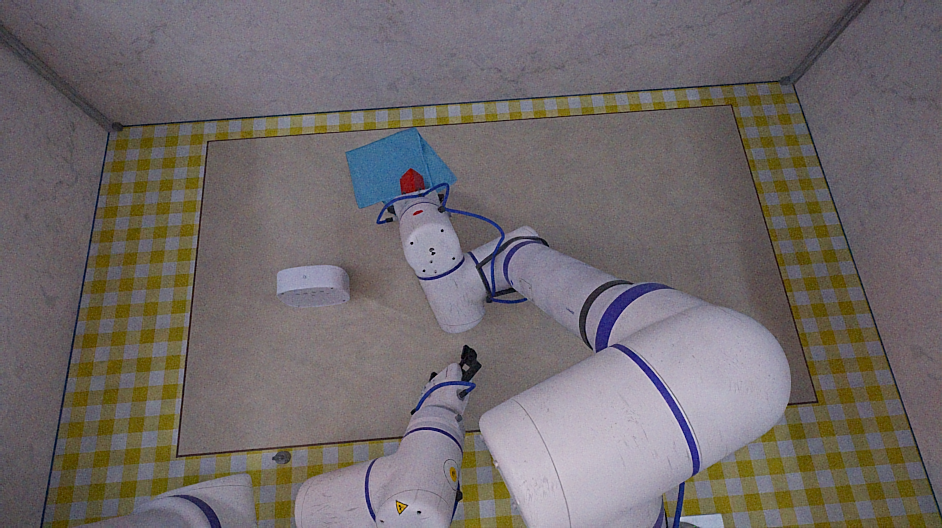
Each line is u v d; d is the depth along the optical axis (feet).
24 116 3.644
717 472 3.619
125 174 4.391
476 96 4.566
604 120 4.558
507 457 1.352
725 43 4.180
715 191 4.330
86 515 3.533
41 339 3.642
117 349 3.904
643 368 1.439
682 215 4.258
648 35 4.023
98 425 3.725
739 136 4.504
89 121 4.302
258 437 3.694
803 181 4.364
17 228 3.514
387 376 3.833
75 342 3.922
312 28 3.685
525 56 4.134
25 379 3.485
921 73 3.428
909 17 3.484
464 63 4.154
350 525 2.362
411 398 3.781
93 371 3.851
